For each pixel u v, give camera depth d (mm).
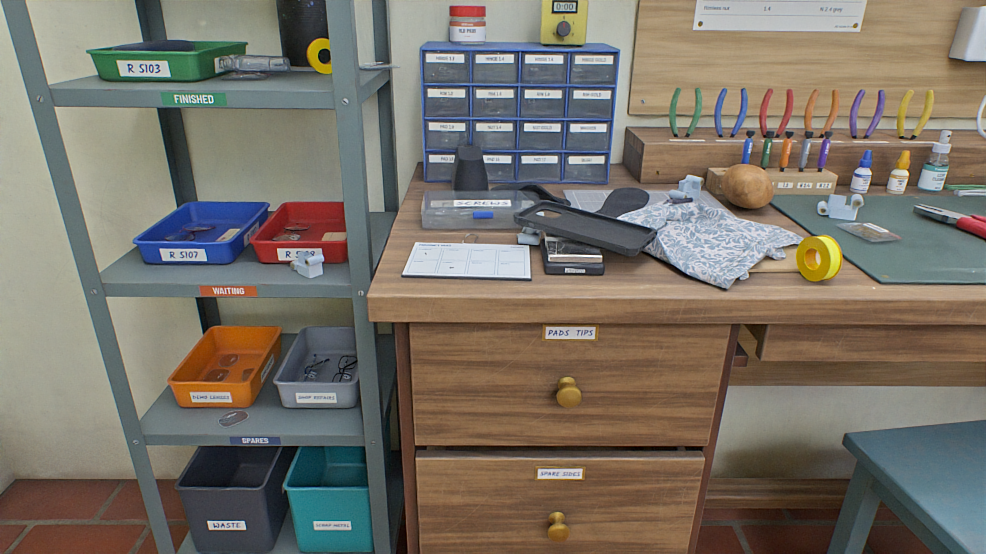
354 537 1201
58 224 1267
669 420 789
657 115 1188
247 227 1042
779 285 708
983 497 892
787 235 837
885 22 1110
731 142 1068
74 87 825
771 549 1365
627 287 699
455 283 704
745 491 1336
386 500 1107
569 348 744
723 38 1119
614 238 760
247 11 1106
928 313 689
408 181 1236
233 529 1188
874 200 996
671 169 1078
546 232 768
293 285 935
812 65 1139
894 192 1047
